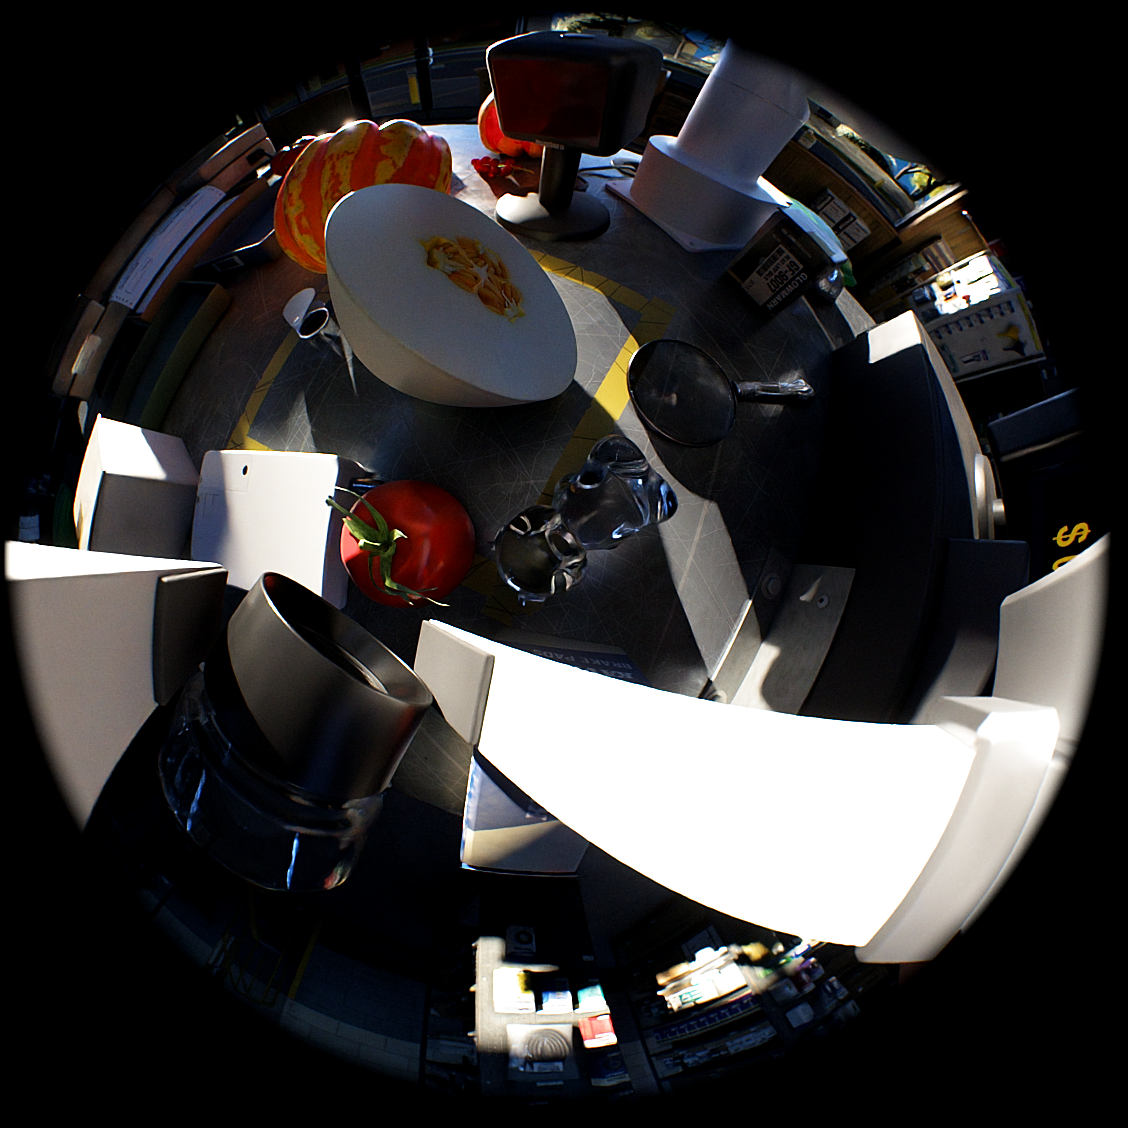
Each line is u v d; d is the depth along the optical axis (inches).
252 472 4.94
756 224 5.48
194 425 5.22
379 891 45.63
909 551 3.98
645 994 41.08
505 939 29.23
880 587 4.55
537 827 4.96
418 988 28.96
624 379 6.83
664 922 49.72
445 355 3.29
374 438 6.26
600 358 6.75
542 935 32.30
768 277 5.72
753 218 5.11
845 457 6.60
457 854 47.37
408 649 6.61
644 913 55.52
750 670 7.45
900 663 3.44
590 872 51.31
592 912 52.98
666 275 6.82
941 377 3.52
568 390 6.71
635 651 7.21
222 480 4.79
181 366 4.35
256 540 5.05
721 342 7.11
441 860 47.05
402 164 2.34
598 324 6.70
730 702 7.53
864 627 4.65
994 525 3.69
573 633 7.01
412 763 6.73
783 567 7.50
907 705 3.23
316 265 3.95
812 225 3.49
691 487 7.17
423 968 39.99
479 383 3.71
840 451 6.85
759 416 7.34
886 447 5.05
